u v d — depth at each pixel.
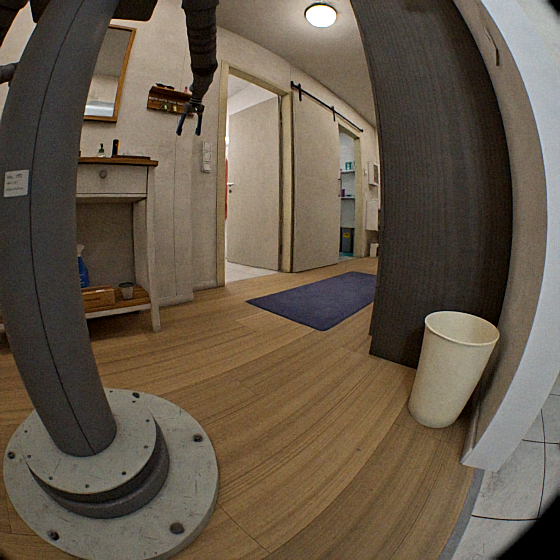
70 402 0.252
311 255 2.696
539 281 0.208
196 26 0.480
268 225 2.664
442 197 0.630
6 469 0.162
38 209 0.221
